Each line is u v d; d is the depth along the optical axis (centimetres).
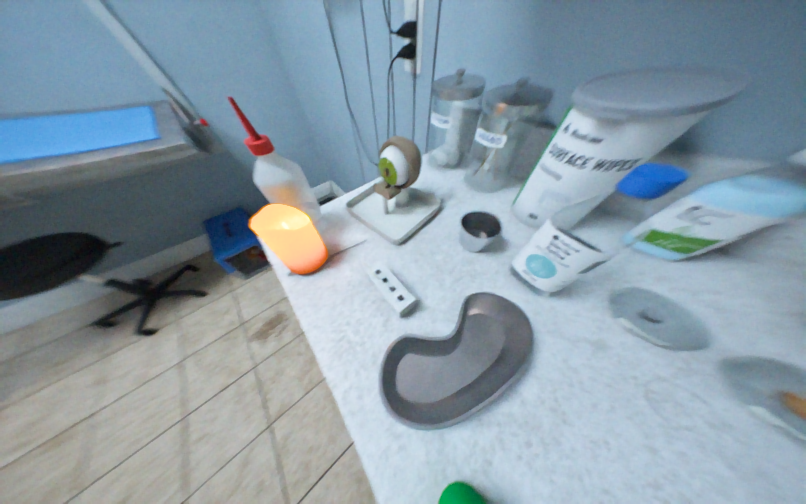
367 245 37.4
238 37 109.6
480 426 21.5
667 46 28.1
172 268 154.1
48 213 112.0
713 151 29.4
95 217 120.1
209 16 102.1
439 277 32.3
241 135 131.5
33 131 79.8
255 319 125.3
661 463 20.0
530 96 31.7
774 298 28.1
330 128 123.7
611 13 29.7
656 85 24.5
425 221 39.2
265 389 103.0
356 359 25.9
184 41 102.0
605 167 26.3
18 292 89.4
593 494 18.9
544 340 25.9
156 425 99.2
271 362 110.1
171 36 99.7
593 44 31.7
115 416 103.1
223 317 127.7
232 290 139.2
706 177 29.7
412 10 48.7
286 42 109.7
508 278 31.4
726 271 30.4
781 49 24.7
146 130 81.1
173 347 119.3
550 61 35.5
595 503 18.7
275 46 118.4
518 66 38.8
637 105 21.9
